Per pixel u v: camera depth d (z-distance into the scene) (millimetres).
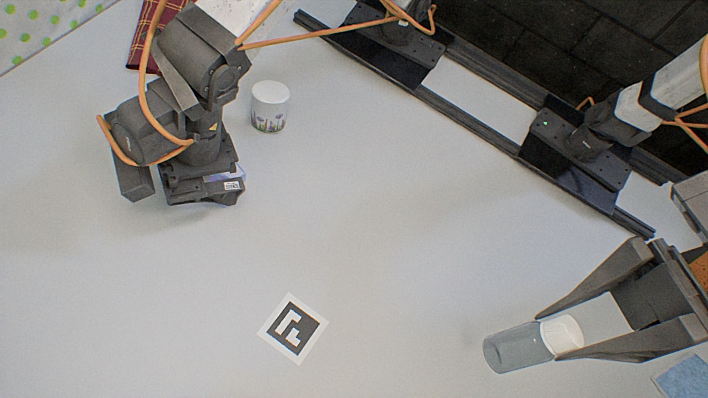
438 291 705
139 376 569
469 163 835
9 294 581
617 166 859
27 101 709
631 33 1719
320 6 946
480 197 805
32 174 658
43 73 738
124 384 561
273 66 845
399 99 872
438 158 825
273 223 700
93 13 806
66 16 762
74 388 549
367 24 658
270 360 609
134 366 572
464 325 688
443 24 2119
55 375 551
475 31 2056
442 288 709
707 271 349
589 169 842
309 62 868
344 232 718
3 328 562
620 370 707
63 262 612
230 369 594
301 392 599
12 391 535
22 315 573
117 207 662
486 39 2056
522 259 764
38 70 739
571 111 917
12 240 611
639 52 1751
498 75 934
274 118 736
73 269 610
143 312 604
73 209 647
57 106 716
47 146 682
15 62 728
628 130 737
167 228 663
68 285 600
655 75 673
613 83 1890
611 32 1754
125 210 662
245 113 784
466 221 775
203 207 689
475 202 798
